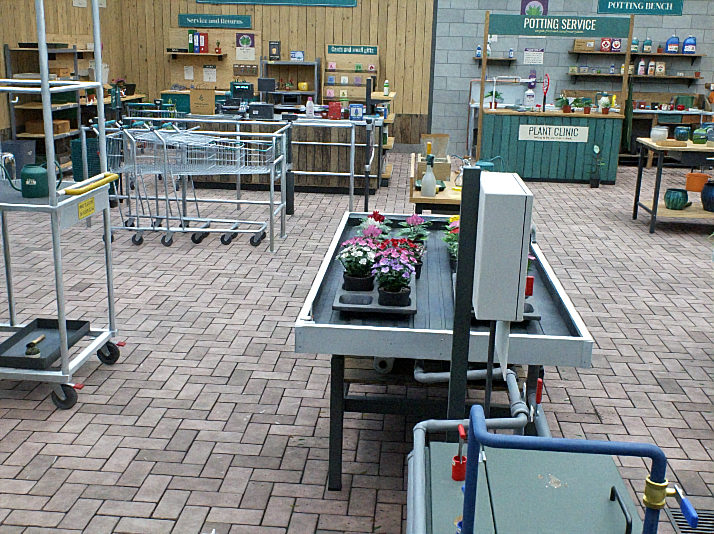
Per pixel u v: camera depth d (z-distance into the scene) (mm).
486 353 2789
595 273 6637
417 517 1931
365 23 13185
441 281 3662
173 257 6768
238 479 3372
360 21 13183
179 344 4841
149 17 13419
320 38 13300
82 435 3706
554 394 4287
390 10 13103
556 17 10783
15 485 3280
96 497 3210
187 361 4591
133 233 7558
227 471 3442
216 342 4893
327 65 13382
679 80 13047
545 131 10899
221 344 4863
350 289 3313
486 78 13154
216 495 3248
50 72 10192
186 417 3910
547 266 3664
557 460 2277
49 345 4235
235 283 6090
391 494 3290
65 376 3877
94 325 5125
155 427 3816
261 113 9577
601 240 7801
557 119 10850
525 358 2783
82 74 11653
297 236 7620
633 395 4304
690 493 3359
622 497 2011
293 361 4634
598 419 4011
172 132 7437
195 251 6979
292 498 3241
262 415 3954
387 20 13165
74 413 3925
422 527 1893
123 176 10652
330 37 13284
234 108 11326
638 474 3499
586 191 10483
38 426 3781
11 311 4492
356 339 2811
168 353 4701
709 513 3218
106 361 4504
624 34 10774
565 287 6223
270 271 6435
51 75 9909
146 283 6029
